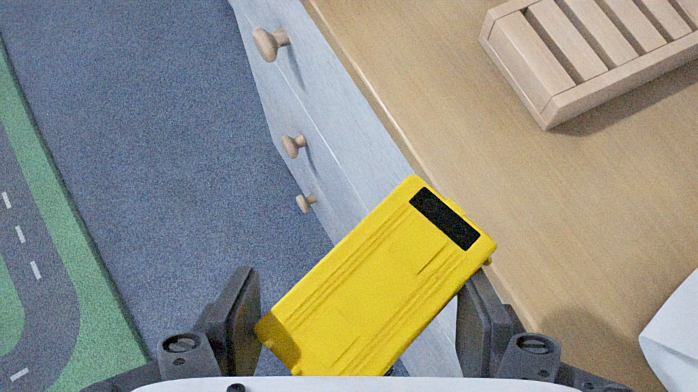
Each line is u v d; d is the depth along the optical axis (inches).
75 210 45.42
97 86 50.00
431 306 6.56
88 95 49.65
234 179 46.73
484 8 15.32
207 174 46.88
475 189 13.36
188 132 48.33
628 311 12.30
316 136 25.78
